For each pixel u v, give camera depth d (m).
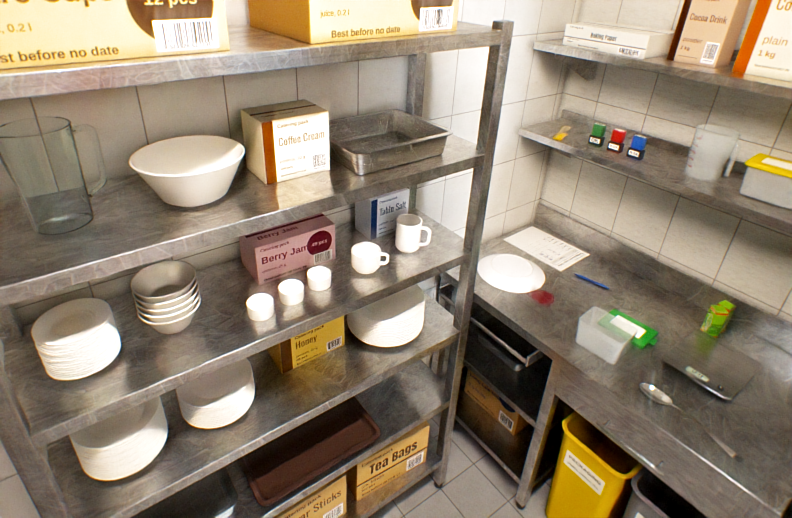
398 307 1.563
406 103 1.545
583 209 2.085
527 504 1.993
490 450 2.033
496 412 2.145
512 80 1.806
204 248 1.338
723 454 1.240
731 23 1.330
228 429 1.268
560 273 1.933
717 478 1.208
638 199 1.871
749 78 1.273
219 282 1.302
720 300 1.701
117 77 0.729
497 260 1.949
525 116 1.941
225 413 1.244
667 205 1.786
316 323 1.199
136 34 0.749
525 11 1.697
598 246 2.051
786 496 1.147
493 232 2.145
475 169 1.362
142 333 1.123
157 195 1.046
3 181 1.002
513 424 2.074
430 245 1.494
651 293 1.832
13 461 0.879
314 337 1.454
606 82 1.857
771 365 1.519
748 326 1.647
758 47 1.284
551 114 2.039
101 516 1.068
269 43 0.917
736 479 1.181
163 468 1.170
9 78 0.655
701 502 1.270
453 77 1.624
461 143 1.384
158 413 1.173
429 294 2.051
